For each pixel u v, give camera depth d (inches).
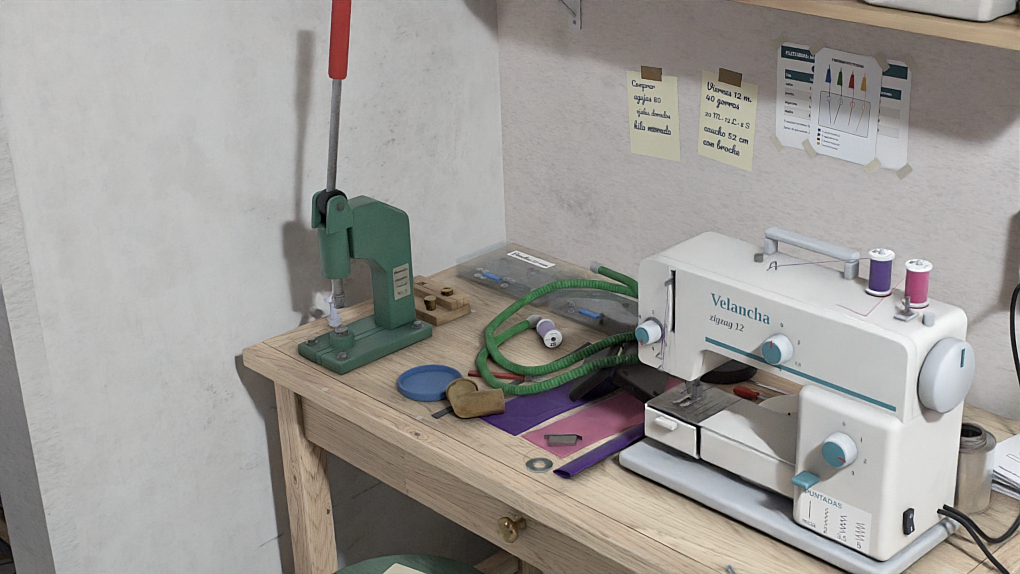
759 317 63.22
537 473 71.58
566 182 94.93
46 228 76.46
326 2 85.16
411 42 90.47
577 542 70.34
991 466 66.46
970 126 72.47
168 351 83.91
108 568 85.01
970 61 71.40
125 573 85.96
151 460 85.10
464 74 94.29
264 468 91.31
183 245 82.70
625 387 76.66
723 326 64.94
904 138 75.37
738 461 67.31
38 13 73.02
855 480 61.30
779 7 70.41
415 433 75.60
